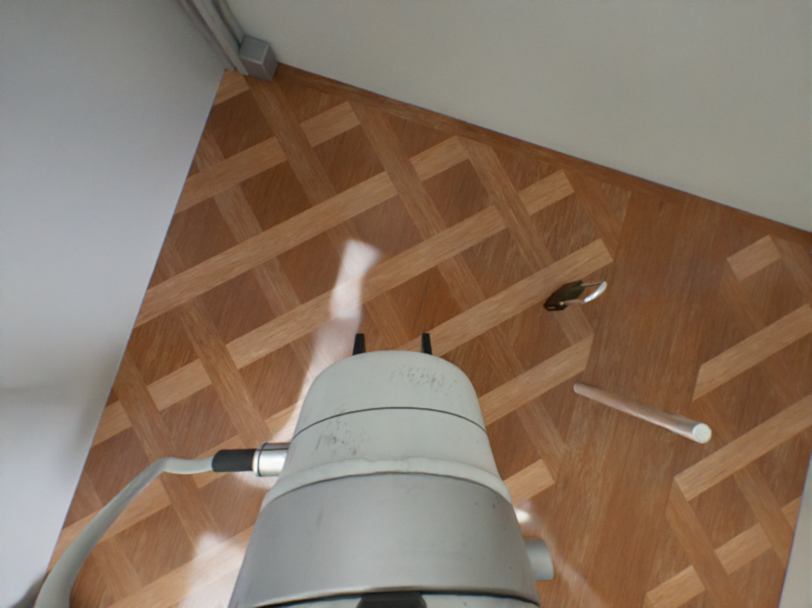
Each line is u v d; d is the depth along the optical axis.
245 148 0.352
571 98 0.291
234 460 0.101
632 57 0.239
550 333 0.356
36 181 0.221
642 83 0.257
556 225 0.363
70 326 0.273
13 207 0.213
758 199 0.348
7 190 0.208
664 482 0.353
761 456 0.360
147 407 0.334
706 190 0.358
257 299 0.344
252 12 0.302
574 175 0.367
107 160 0.262
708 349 0.363
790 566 0.352
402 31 0.275
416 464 0.068
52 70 0.212
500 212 0.361
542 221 0.363
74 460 0.315
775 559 0.354
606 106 0.288
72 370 0.286
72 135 0.234
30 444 0.269
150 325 0.338
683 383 0.360
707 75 0.236
